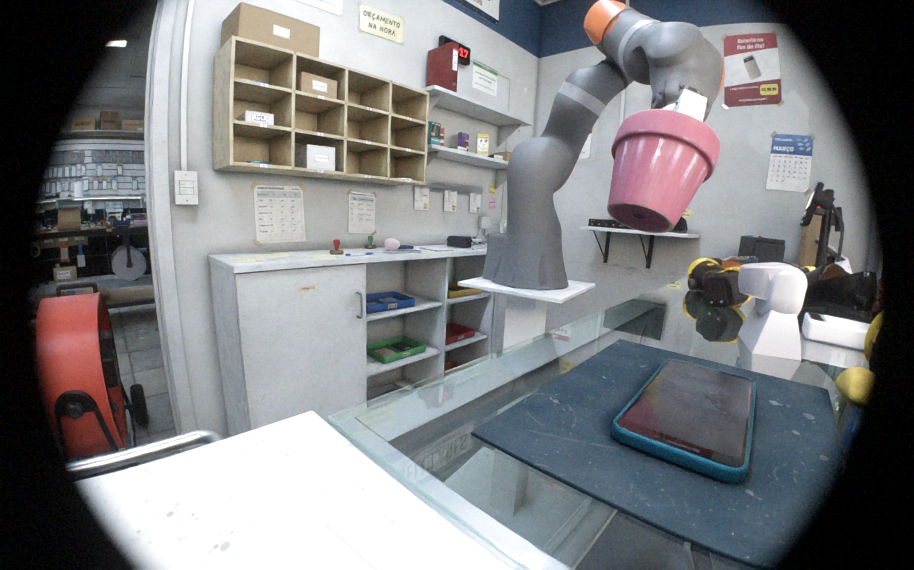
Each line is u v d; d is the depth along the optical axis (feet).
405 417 0.826
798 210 5.590
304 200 5.204
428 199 6.850
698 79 1.843
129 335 9.290
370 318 5.128
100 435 3.632
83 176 15.607
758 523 0.470
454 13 6.492
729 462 0.574
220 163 3.992
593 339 1.439
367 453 0.693
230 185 4.458
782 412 0.800
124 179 17.072
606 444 0.691
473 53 7.029
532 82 8.563
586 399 0.871
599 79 3.037
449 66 5.836
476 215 7.946
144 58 10.780
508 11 7.527
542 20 8.347
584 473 0.607
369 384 6.596
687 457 0.604
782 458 0.623
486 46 7.249
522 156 3.338
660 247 7.311
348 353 4.820
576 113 3.174
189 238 4.225
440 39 6.316
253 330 3.881
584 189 8.268
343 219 5.704
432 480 0.629
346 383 4.878
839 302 1.670
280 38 3.876
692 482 0.577
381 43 5.573
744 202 6.173
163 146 3.796
